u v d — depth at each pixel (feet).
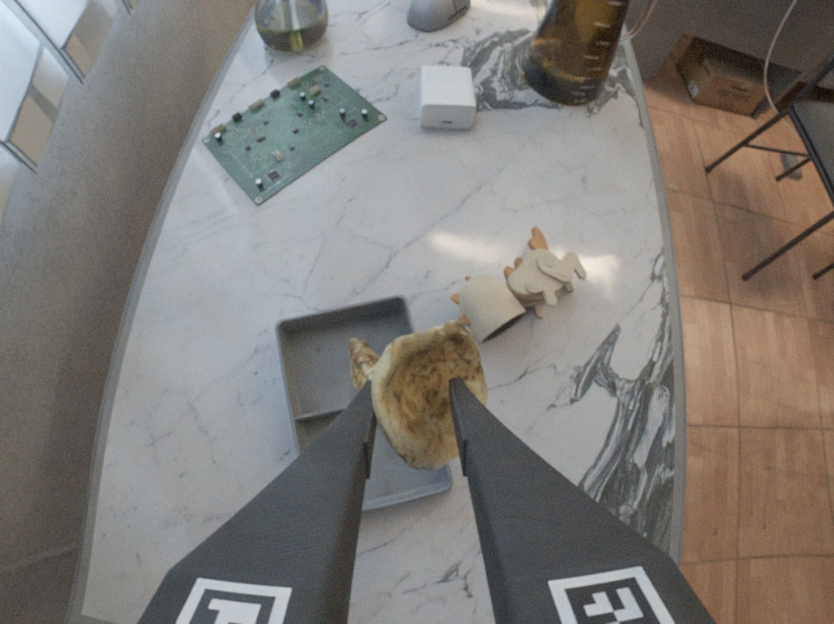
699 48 4.730
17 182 1.192
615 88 1.657
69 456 1.603
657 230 1.438
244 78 1.546
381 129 1.490
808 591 3.222
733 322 4.076
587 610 0.198
